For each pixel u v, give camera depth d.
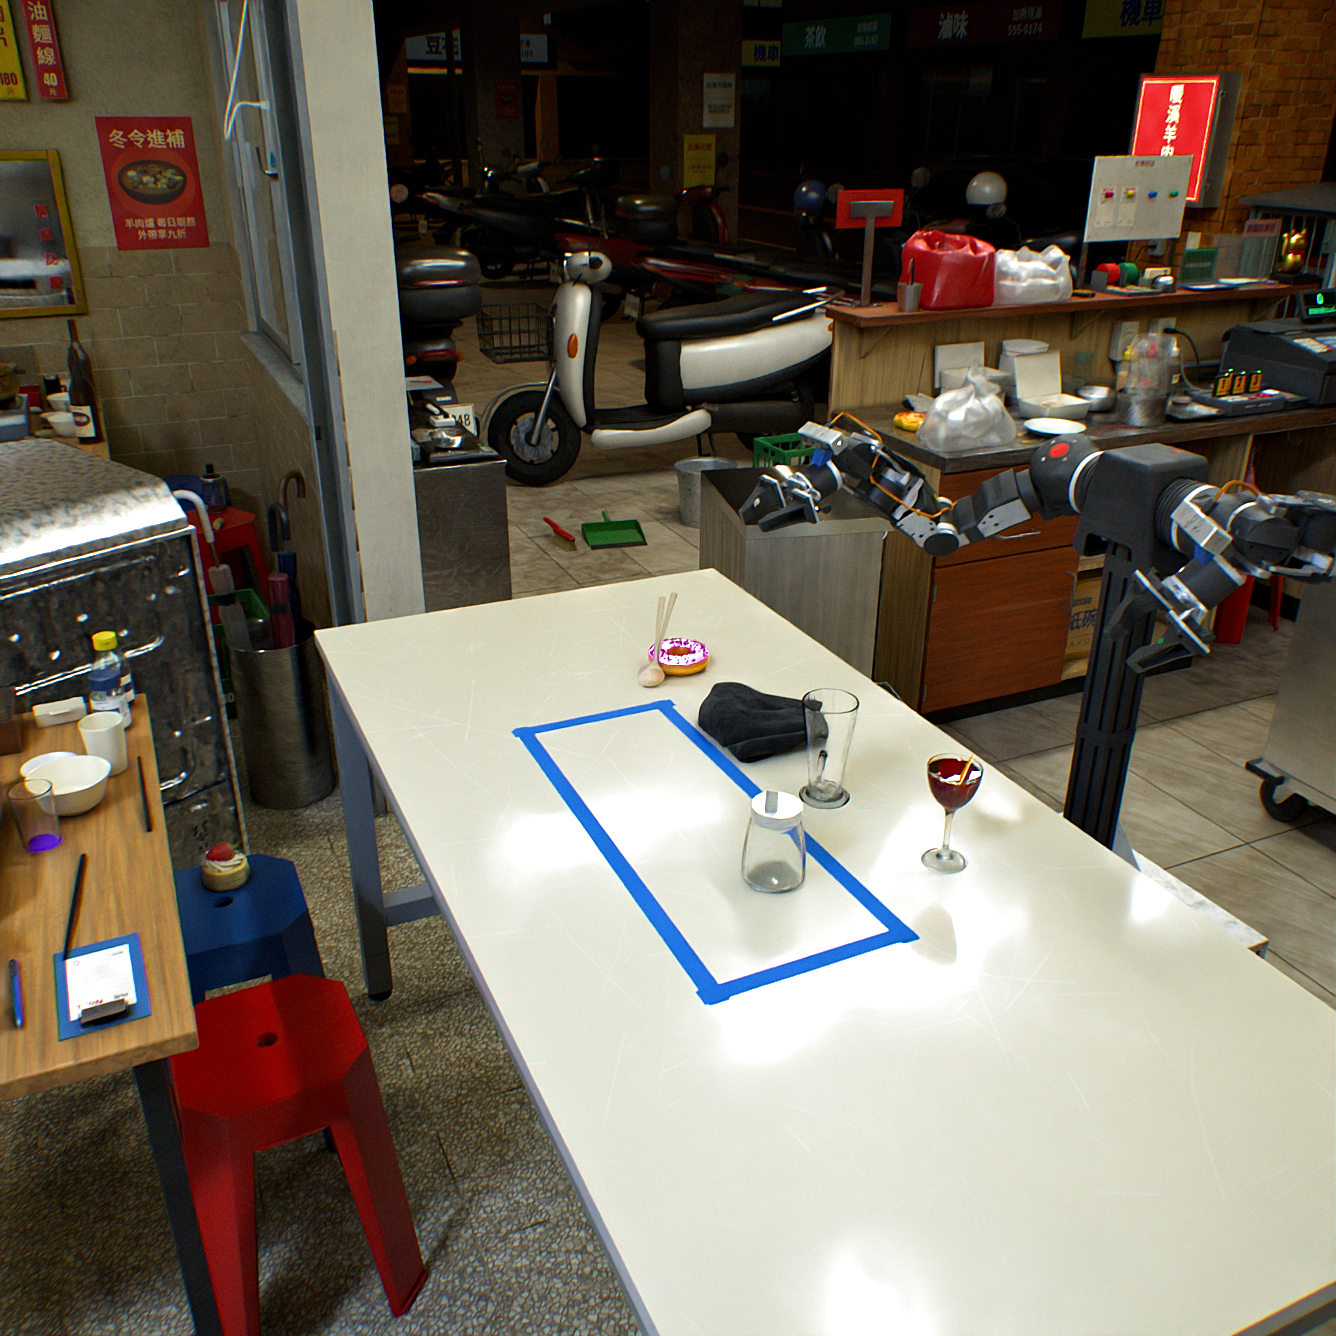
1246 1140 1.138
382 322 2.705
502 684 2.017
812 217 8.383
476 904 1.464
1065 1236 1.040
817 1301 0.982
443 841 1.588
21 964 1.476
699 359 5.849
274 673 3.031
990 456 3.256
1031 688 3.670
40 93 3.890
